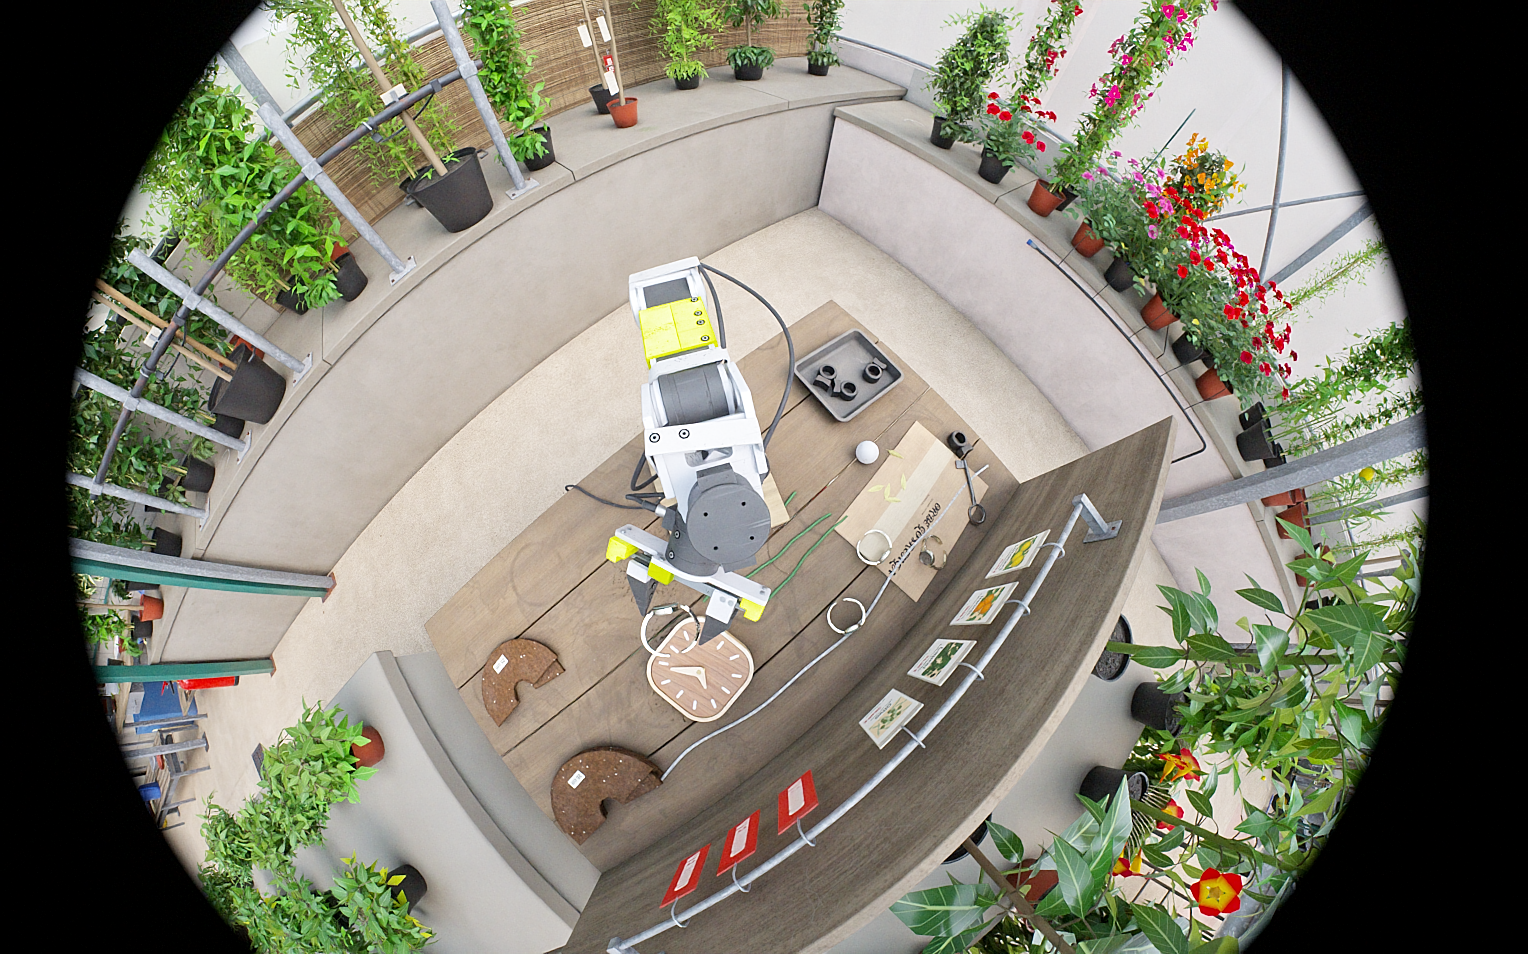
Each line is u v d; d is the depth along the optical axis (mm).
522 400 1555
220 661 693
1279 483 574
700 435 239
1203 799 198
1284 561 654
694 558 299
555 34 817
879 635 555
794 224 1964
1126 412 1244
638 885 332
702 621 530
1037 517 477
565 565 576
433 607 1252
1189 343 843
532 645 518
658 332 301
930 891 207
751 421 247
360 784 356
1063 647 246
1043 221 1109
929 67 1245
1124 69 423
